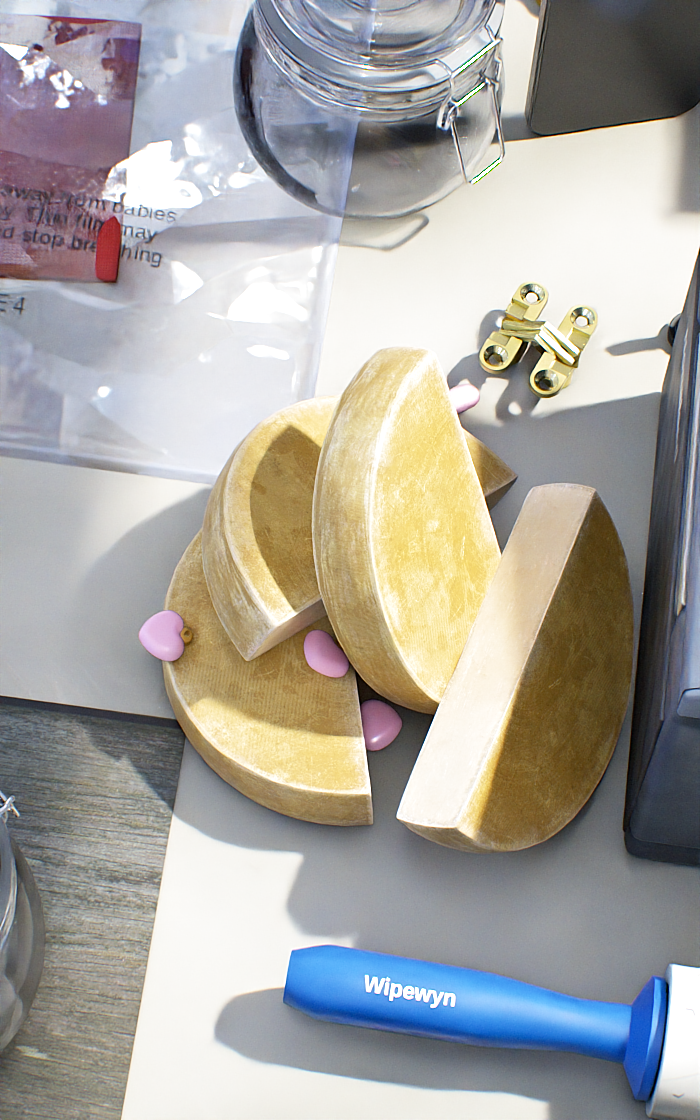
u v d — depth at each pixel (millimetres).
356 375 950
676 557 919
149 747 1000
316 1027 955
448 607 955
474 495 964
